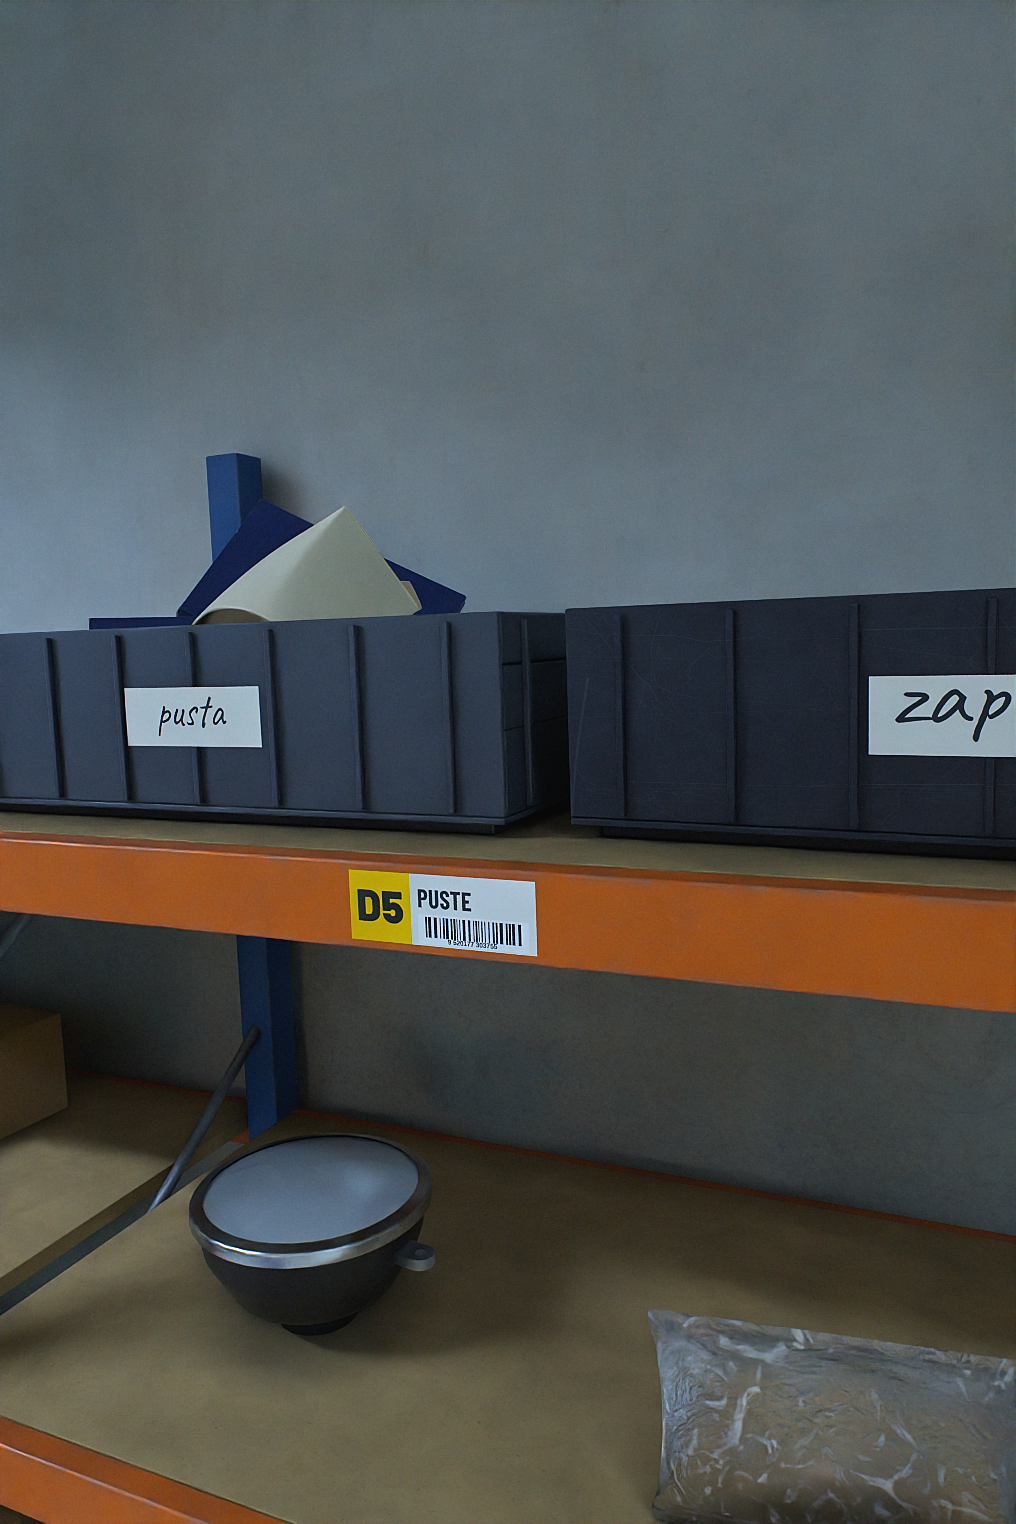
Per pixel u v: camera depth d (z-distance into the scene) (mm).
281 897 550
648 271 948
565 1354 760
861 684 485
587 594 1006
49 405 1247
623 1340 773
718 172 915
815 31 871
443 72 1005
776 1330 778
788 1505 623
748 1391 717
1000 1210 917
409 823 601
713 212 920
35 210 1222
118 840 607
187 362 1161
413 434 1060
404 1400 720
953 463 866
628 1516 619
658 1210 945
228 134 1107
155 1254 903
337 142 1058
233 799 634
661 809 536
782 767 506
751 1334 775
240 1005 1233
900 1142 945
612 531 989
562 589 1015
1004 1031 900
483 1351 766
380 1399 721
